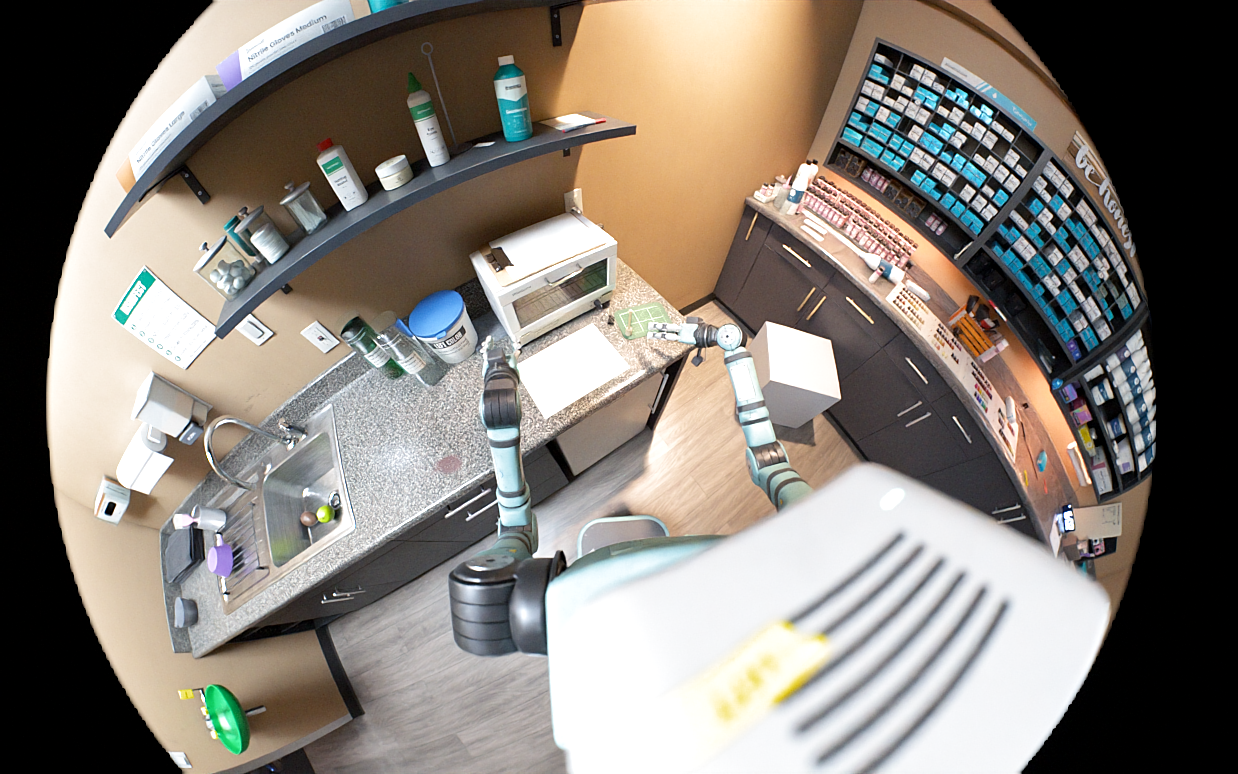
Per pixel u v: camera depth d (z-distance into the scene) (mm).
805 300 1420
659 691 54
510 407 455
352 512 667
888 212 1094
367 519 664
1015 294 600
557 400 817
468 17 311
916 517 68
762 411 606
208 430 419
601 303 922
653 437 1720
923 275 1082
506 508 549
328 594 758
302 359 684
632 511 1537
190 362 391
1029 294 504
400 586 1329
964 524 54
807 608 60
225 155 216
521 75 397
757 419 608
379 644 1163
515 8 328
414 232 668
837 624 52
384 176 423
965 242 785
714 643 62
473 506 936
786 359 1364
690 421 1760
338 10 130
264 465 705
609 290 904
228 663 466
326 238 392
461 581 256
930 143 609
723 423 1750
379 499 690
